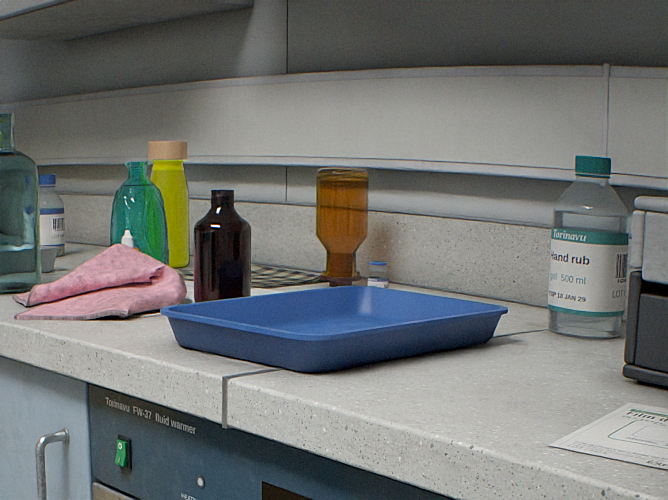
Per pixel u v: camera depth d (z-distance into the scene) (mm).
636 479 599
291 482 843
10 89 2214
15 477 1227
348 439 752
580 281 1040
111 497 1064
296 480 837
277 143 1547
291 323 1078
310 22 1486
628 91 1083
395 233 1440
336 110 1439
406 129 1350
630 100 1085
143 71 1827
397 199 1438
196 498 948
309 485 827
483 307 1033
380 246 1467
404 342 917
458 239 1357
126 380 961
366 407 757
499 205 1306
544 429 705
